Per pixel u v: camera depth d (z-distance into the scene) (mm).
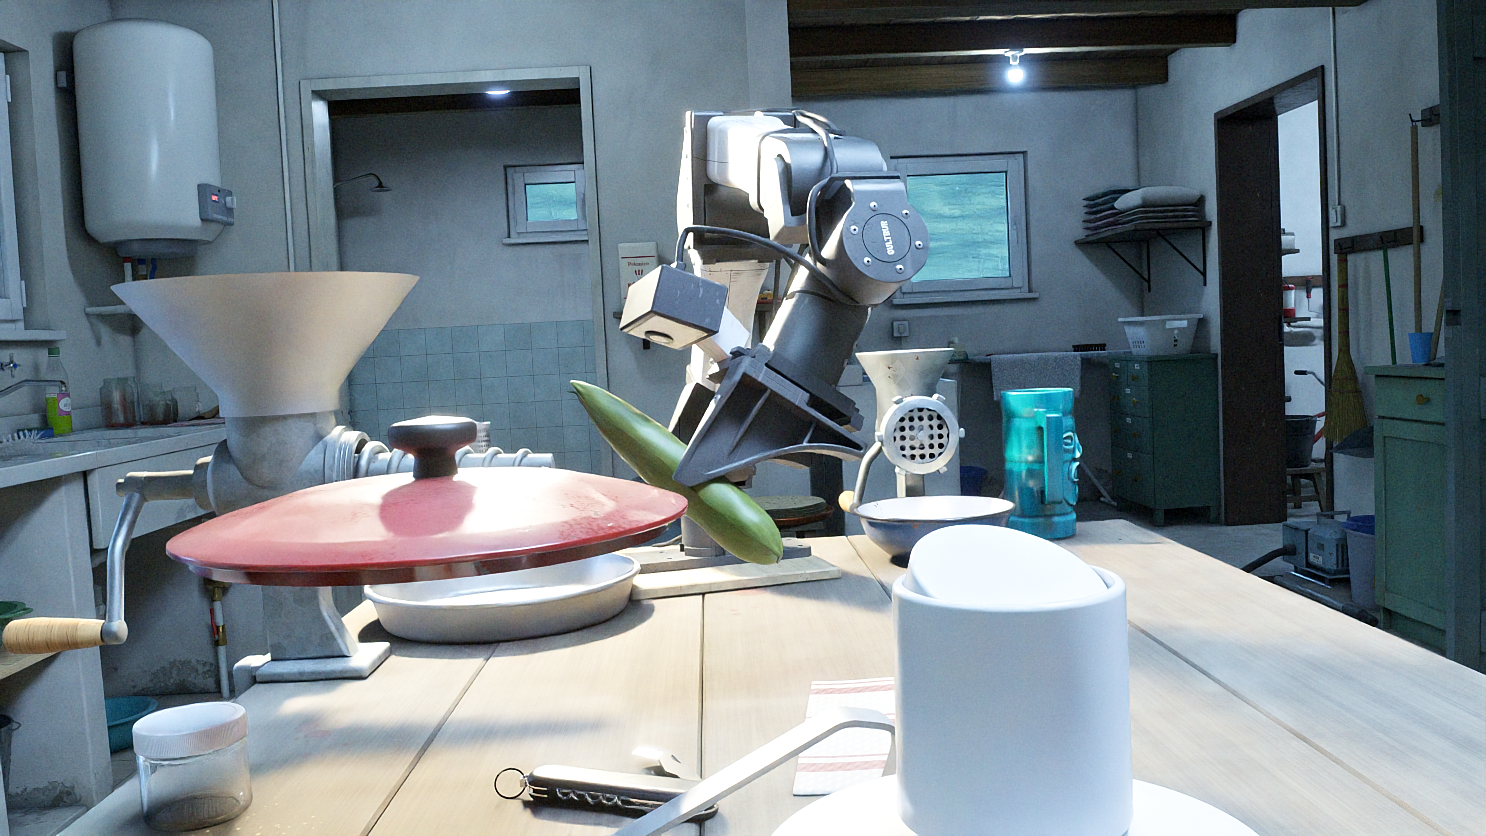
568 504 499
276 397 850
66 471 2552
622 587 1031
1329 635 856
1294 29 4870
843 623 974
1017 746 124
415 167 6585
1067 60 6203
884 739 681
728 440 723
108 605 840
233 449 863
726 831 570
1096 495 6863
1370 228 4397
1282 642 845
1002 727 124
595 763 673
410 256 6616
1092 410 6829
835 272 731
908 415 1287
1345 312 4495
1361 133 4417
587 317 6678
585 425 6716
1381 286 4346
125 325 4079
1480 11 2917
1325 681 749
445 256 6624
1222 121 5646
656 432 734
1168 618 933
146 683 3693
